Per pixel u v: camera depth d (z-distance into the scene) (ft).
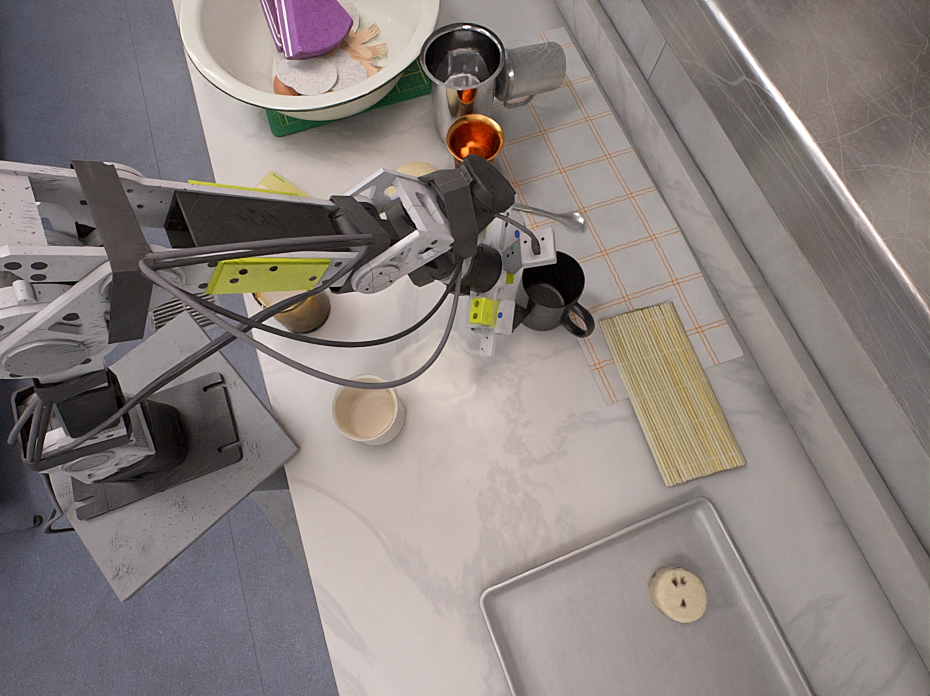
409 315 2.250
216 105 2.620
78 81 6.414
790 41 0.694
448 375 2.164
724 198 2.139
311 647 4.438
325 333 2.228
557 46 2.322
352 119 2.584
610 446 2.065
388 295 2.281
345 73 2.467
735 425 2.087
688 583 1.817
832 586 1.898
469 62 2.327
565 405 2.119
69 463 1.447
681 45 0.804
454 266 1.601
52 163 6.033
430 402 2.128
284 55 2.380
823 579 1.906
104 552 1.877
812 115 0.655
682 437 2.042
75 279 0.845
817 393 1.894
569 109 2.587
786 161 0.684
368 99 2.363
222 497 1.934
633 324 2.191
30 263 0.769
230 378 2.078
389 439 1.974
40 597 4.581
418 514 1.991
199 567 4.646
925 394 0.602
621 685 1.802
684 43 0.796
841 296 0.670
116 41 6.614
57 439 1.337
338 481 2.033
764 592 1.894
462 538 1.962
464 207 1.349
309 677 4.367
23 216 0.788
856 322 0.661
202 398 2.020
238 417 2.028
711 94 0.776
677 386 2.114
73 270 0.824
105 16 6.751
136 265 0.831
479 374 2.164
